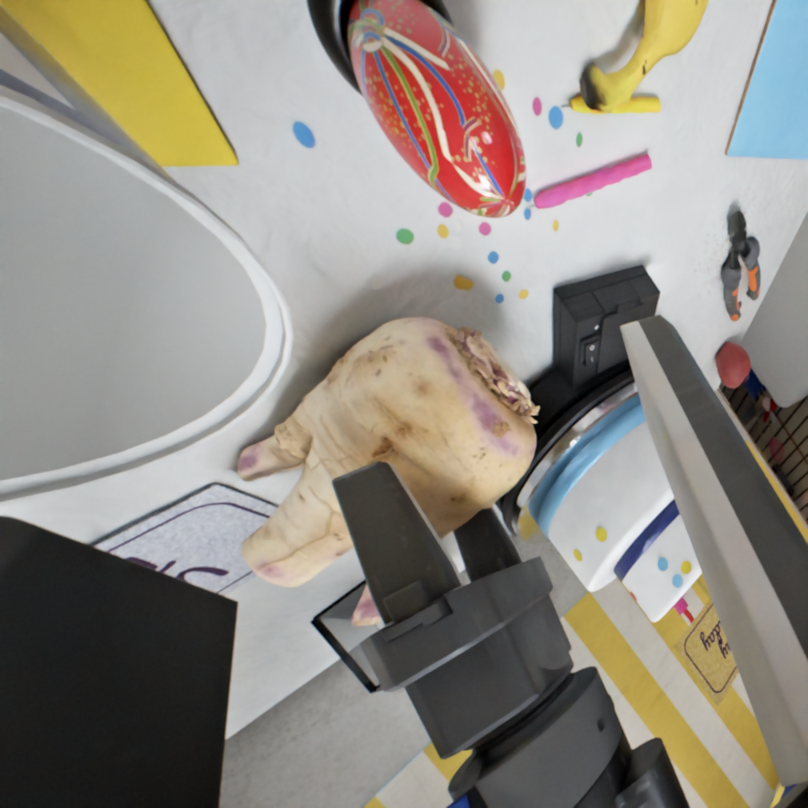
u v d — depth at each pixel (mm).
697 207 327
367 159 146
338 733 381
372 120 140
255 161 126
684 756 569
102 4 89
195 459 170
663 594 383
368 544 160
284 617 280
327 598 302
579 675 251
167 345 86
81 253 81
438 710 173
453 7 136
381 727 399
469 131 119
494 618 178
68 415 78
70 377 79
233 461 182
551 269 251
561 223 233
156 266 83
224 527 198
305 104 125
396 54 109
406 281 187
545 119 185
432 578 169
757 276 488
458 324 225
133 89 99
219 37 106
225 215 128
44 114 50
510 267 226
